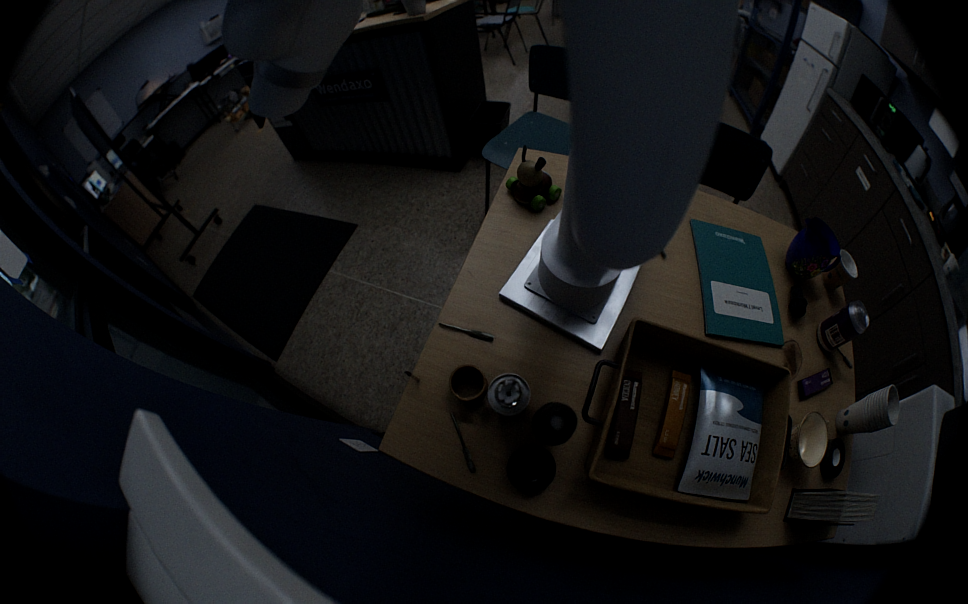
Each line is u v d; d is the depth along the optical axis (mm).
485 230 560
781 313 382
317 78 223
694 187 135
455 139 1574
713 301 415
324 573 163
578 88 111
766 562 277
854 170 597
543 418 264
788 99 1099
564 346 434
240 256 1727
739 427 282
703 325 408
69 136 1284
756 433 274
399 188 1767
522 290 474
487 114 1737
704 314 415
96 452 87
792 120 1106
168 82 2518
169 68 2577
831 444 225
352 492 385
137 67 1972
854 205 634
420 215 1623
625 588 263
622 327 433
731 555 382
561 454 361
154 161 2567
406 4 902
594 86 104
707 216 508
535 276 477
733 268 435
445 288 1375
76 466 56
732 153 636
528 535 468
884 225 425
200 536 76
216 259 1776
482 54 2819
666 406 350
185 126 3437
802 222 1113
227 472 230
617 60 88
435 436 396
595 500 321
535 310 455
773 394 297
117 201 1712
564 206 330
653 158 119
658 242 176
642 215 153
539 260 454
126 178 1594
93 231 779
